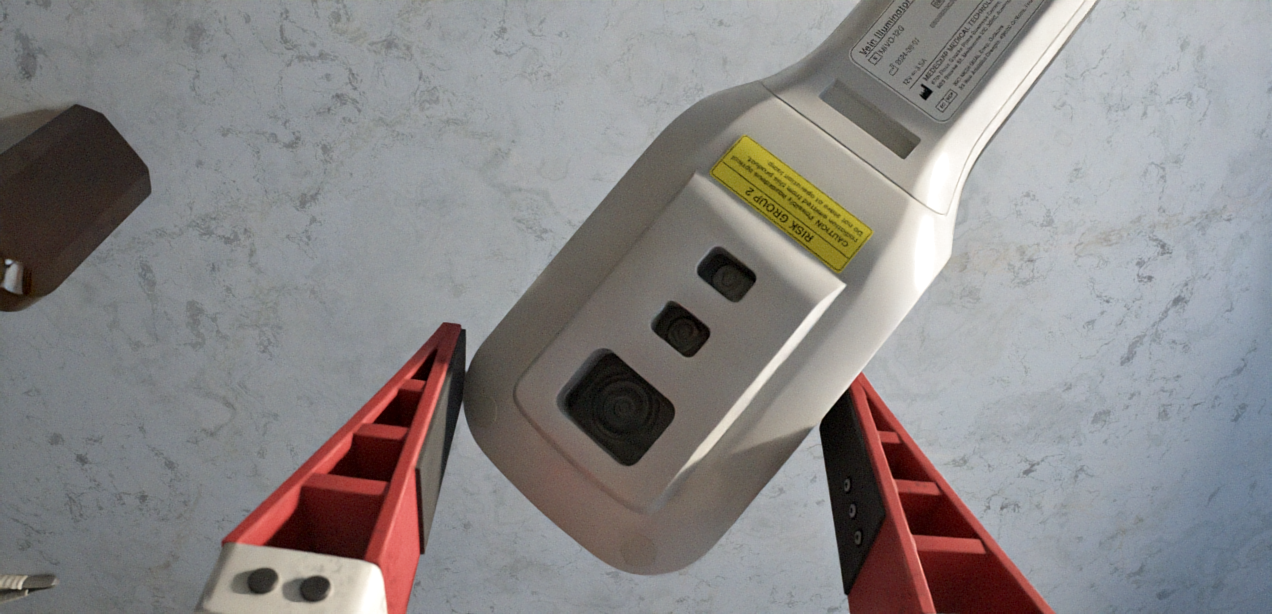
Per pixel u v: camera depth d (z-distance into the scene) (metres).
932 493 0.149
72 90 0.411
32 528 0.581
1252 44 0.421
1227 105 0.439
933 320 0.510
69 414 0.525
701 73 0.424
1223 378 0.547
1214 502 0.616
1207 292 0.507
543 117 0.433
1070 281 0.499
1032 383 0.540
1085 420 0.561
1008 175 0.459
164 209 0.450
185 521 0.580
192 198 0.447
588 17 0.406
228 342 0.499
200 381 0.514
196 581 0.615
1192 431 0.573
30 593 0.603
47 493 0.562
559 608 0.640
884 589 0.140
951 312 0.507
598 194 0.457
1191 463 0.590
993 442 0.567
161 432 0.535
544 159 0.445
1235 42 0.420
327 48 0.408
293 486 0.130
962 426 0.557
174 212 0.451
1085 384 0.543
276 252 0.467
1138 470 0.591
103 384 0.512
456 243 0.469
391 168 0.444
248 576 0.114
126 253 0.463
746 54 0.419
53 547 0.593
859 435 0.162
